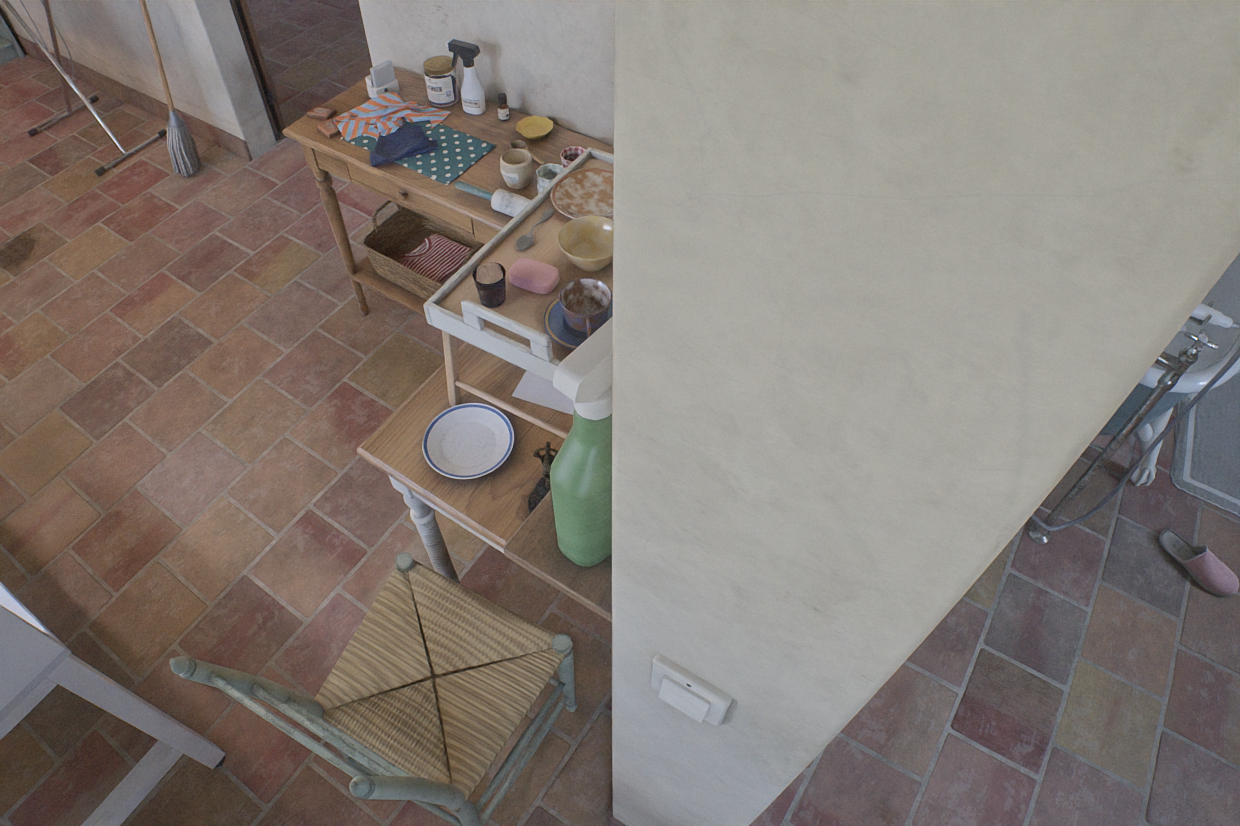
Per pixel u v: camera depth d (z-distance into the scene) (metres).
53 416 2.364
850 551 0.430
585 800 1.733
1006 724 1.853
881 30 0.229
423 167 1.957
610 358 0.613
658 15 0.269
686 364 0.398
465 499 1.372
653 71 0.287
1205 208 0.209
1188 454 2.382
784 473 0.415
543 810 1.716
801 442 0.389
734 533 0.487
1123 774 1.770
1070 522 2.080
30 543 2.076
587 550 0.778
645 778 1.144
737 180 0.301
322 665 1.909
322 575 2.065
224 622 1.964
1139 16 0.187
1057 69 0.208
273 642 1.939
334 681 1.450
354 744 1.208
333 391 2.464
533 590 2.064
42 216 3.007
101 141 3.353
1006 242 0.254
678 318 0.377
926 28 0.221
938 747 1.820
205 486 2.224
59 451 2.279
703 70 0.275
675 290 0.365
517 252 1.415
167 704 1.819
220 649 1.917
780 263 0.318
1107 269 0.239
